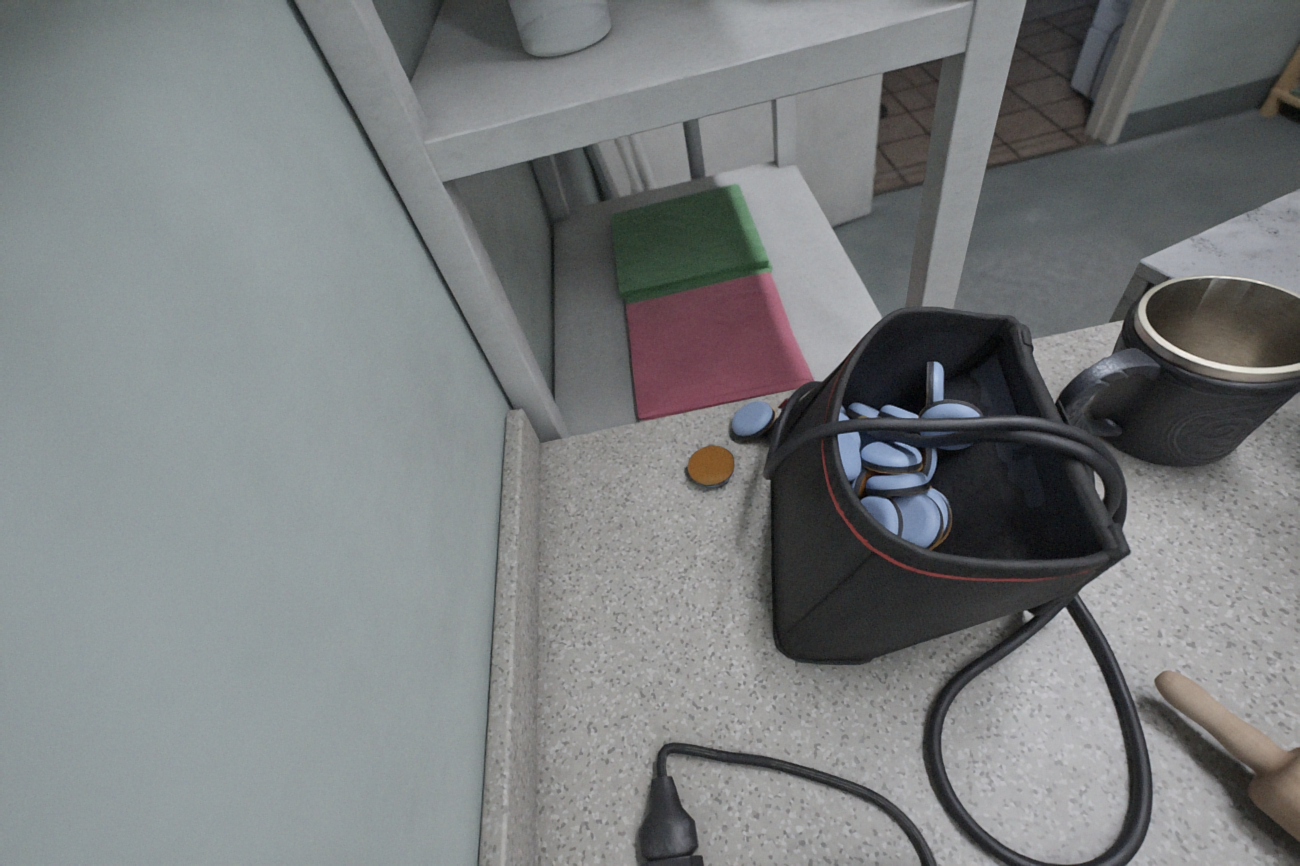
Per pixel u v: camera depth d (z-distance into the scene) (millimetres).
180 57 236
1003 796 341
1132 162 2086
